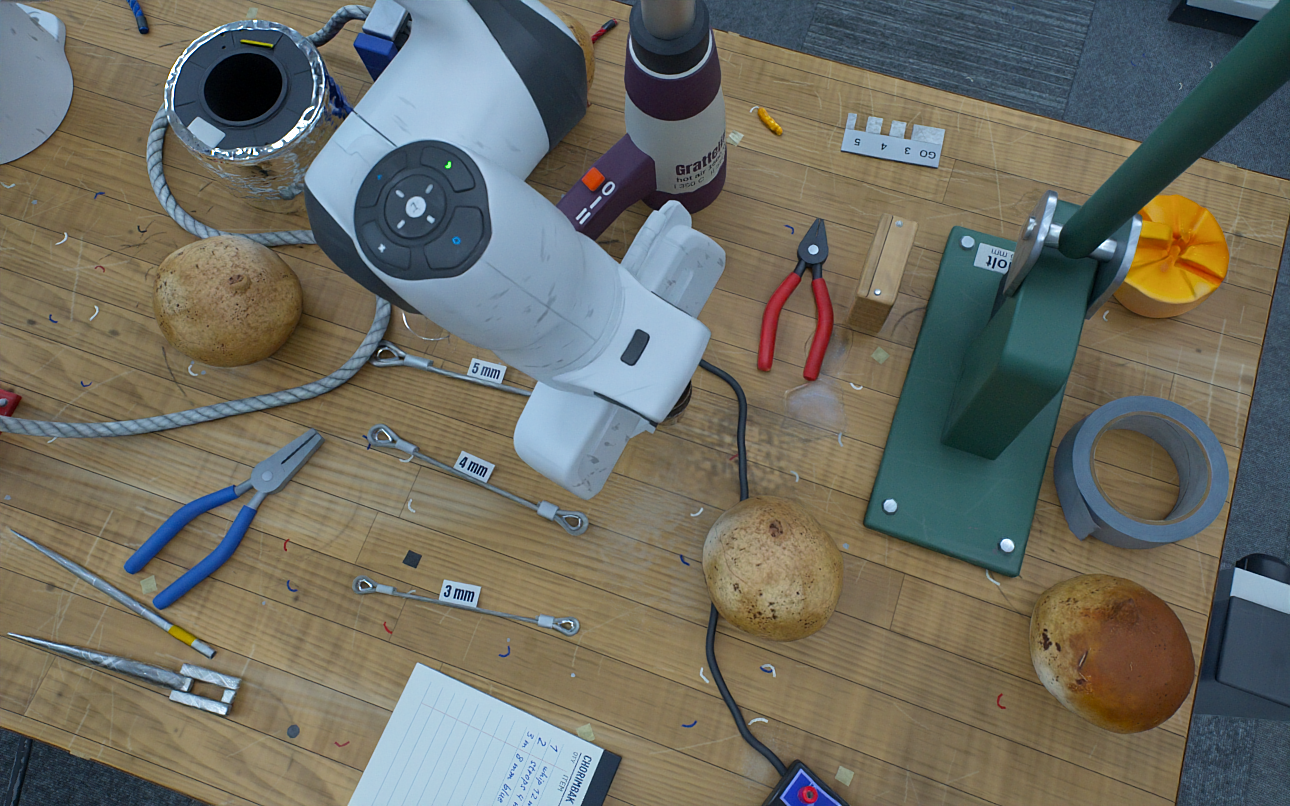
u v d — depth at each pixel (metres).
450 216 0.466
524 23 0.531
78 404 0.853
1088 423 0.765
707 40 0.694
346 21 0.878
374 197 0.478
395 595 0.792
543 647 0.778
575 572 0.793
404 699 0.762
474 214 0.466
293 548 0.809
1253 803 1.527
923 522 0.780
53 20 0.952
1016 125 0.891
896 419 0.805
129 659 0.782
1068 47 1.913
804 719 0.755
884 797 0.737
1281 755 1.544
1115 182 0.555
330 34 0.903
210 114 0.814
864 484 0.804
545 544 0.801
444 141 0.479
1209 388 0.815
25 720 0.780
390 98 0.539
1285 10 0.386
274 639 0.789
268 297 0.801
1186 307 0.796
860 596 0.779
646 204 0.882
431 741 0.753
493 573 0.796
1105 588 0.711
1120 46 1.908
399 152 0.484
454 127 0.535
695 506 0.805
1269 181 0.865
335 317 0.866
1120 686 0.674
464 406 0.838
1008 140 0.888
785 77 0.916
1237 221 0.856
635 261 0.638
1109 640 0.682
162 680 0.770
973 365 0.755
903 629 0.771
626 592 0.787
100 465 0.836
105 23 0.962
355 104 0.927
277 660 0.784
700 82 0.714
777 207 0.879
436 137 0.534
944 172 0.881
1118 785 0.734
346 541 0.809
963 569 0.782
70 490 0.831
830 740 0.750
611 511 0.806
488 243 0.469
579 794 0.738
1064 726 0.746
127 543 0.816
